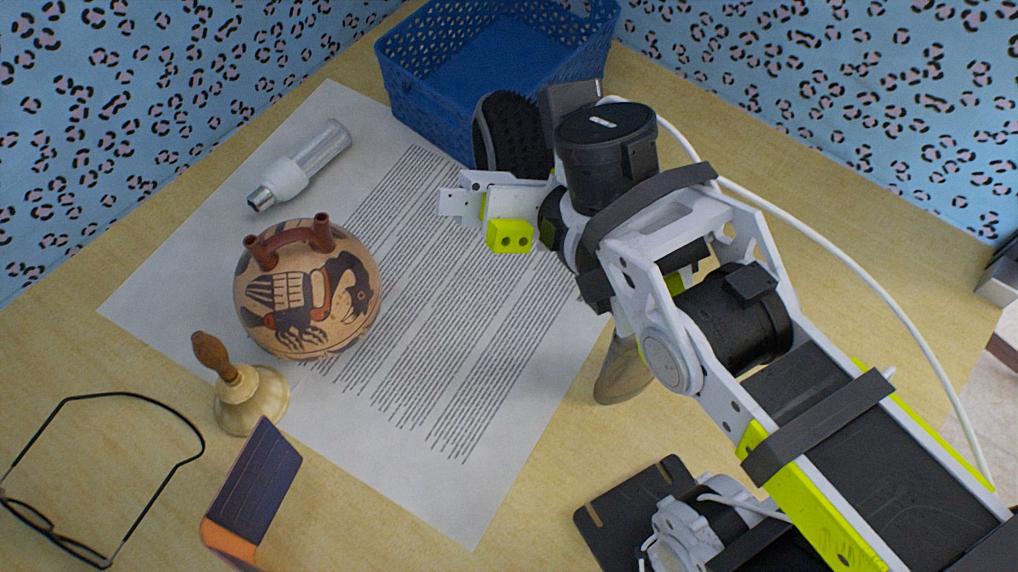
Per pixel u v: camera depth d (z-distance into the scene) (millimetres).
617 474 729
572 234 489
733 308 380
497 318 815
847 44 809
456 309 820
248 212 885
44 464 730
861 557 312
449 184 908
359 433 748
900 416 346
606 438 747
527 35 1034
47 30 679
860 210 893
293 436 746
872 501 324
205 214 883
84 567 683
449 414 759
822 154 937
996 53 714
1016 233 822
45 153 749
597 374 783
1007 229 840
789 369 367
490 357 791
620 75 1005
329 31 979
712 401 384
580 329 809
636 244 392
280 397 754
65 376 777
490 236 526
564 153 410
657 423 756
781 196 903
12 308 818
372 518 706
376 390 771
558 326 811
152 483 722
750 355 382
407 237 869
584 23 967
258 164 922
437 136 918
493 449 740
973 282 843
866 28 782
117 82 768
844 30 800
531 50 1019
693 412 762
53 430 748
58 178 778
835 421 344
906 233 877
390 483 723
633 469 732
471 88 982
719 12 889
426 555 689
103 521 703
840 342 804
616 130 403
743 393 358
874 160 892
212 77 865
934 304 828
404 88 965
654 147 395
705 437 749
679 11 928
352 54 1021
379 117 963
